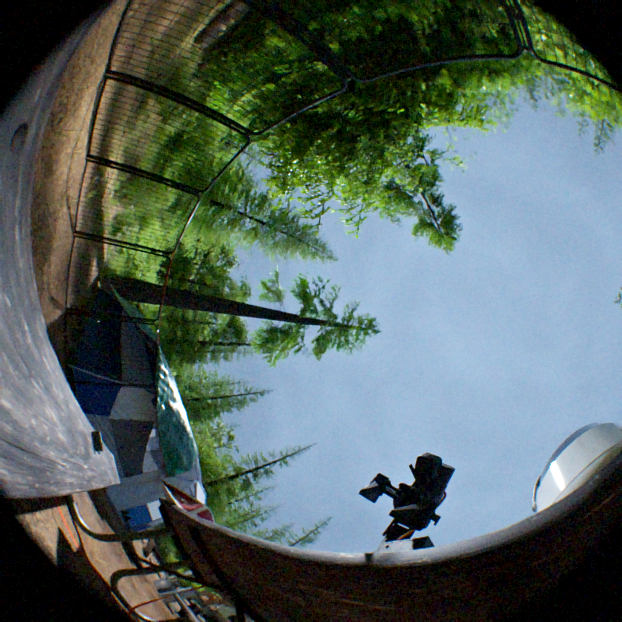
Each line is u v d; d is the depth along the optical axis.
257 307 8.734
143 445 2.087
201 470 12.551
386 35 1.870
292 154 3.263
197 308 6.747
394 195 6.917
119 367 1.917
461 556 0.077
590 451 0.074
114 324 2.676
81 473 0.174
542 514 0.056
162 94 0.582
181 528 0.584
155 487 2.242
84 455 0.242
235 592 0.264
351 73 0.531
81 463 0.198
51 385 0.152
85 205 1.104
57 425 0.140
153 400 2.028
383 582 0.097
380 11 0.941
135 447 1.954
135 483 1.883
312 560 0.162
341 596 0.112
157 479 2.246
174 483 2.487
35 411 0.083
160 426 2.035
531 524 0.056
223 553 0.301
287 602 0.153
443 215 8.877
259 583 0.207
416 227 8.949
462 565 0.066
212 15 0.713
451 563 0.075
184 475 2.778
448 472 0.322
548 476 0.120
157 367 1.841
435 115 2.516
